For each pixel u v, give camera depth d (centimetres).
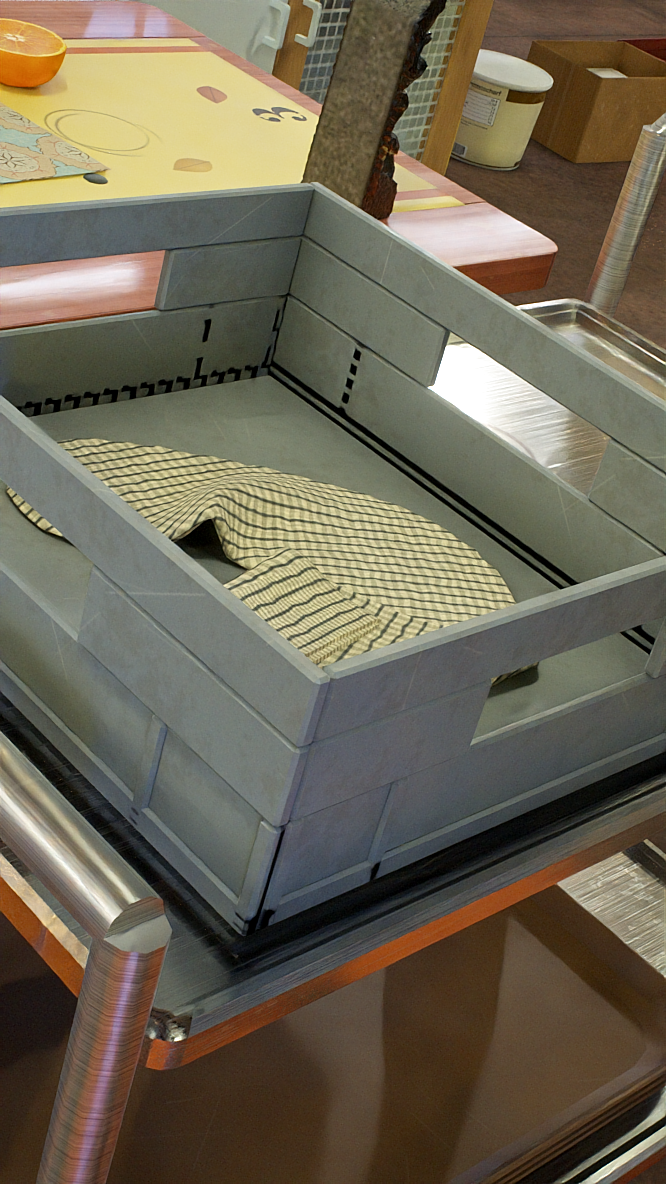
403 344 91.3
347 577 82.3
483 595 83.9
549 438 103.3
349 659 57.6
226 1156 93.1
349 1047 101.5
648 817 73.8
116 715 65.0
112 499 62.3
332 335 94.9
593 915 113.1
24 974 100.3
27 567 77.6
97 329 88.7
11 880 61.8
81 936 60.0
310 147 121.3
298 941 63.8
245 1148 93.8
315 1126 96.2
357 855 64.6
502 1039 104.9
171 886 64.6
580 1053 105.5
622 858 125.3
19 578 68.1
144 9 152.2
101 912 53.5
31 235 82.7
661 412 80.6
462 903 66.5
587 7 540.5
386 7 115.4
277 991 60.5
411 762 63.1
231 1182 91.8
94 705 65.9
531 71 389.2
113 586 63.2
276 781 58.7
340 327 94.4
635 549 83.3
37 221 82.4
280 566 79.2
